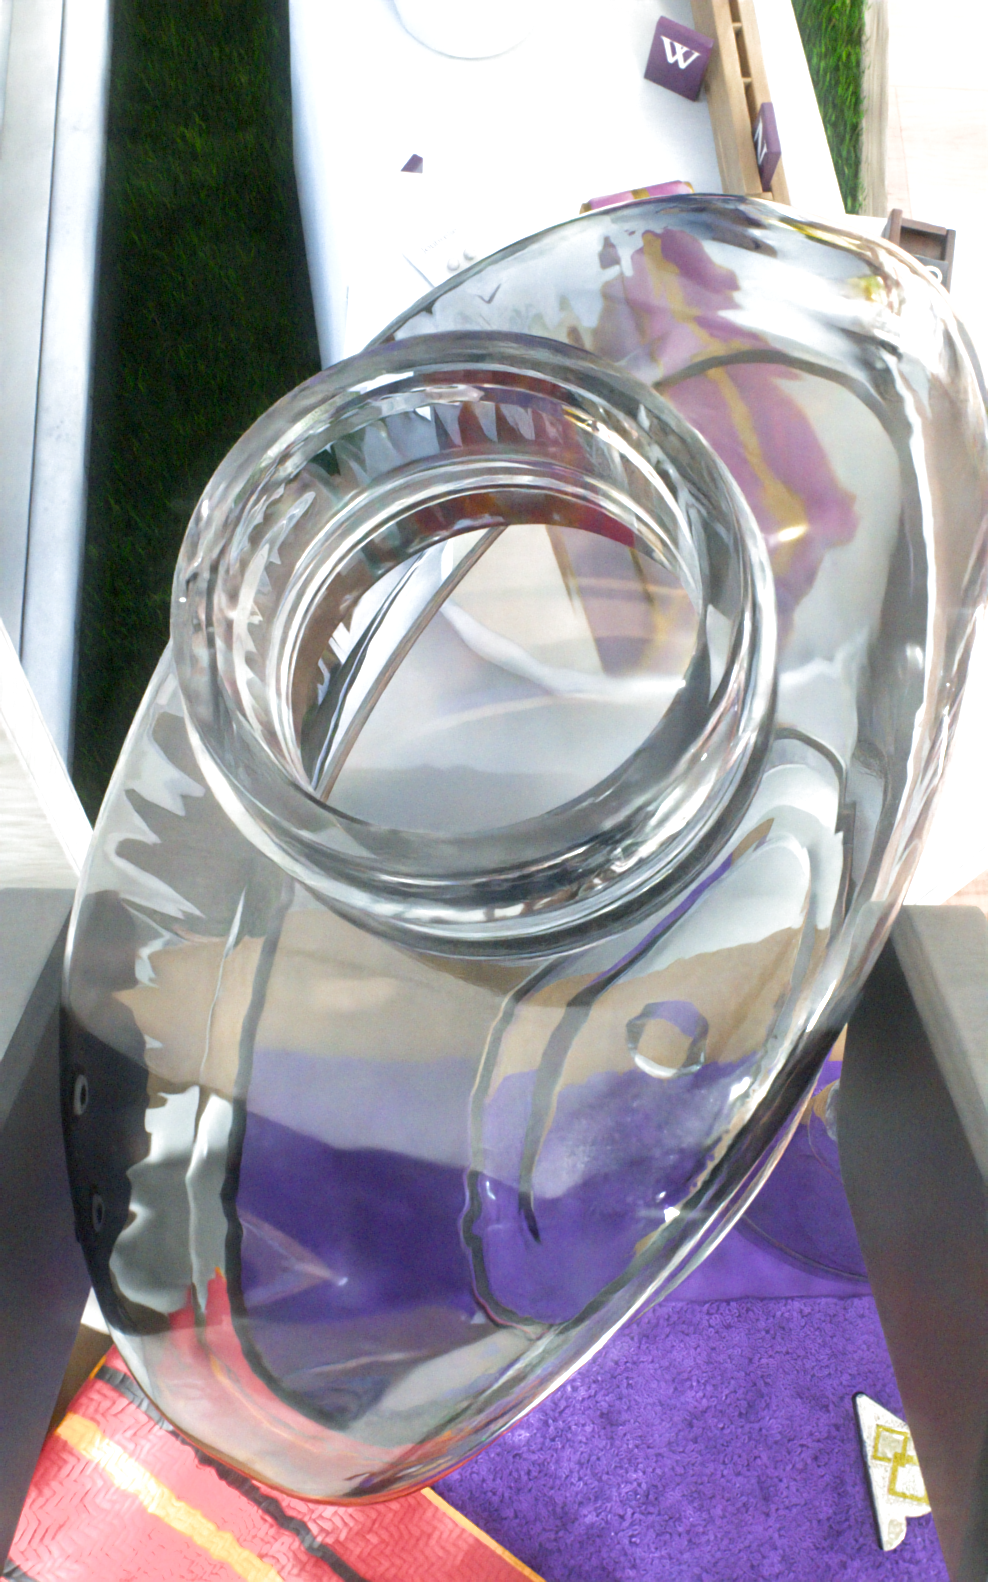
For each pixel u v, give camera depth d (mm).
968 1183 88
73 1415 454
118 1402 457
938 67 1771
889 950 106
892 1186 104
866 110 1552
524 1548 528
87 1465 450
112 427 1387
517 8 1102
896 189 1714
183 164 1477
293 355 1425
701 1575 530
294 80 1341
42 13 1224
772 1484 541
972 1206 87
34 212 1169
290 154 1479
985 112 1757
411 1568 516
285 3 1525
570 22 1174
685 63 1134
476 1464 535
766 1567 533
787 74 1177
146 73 1505
